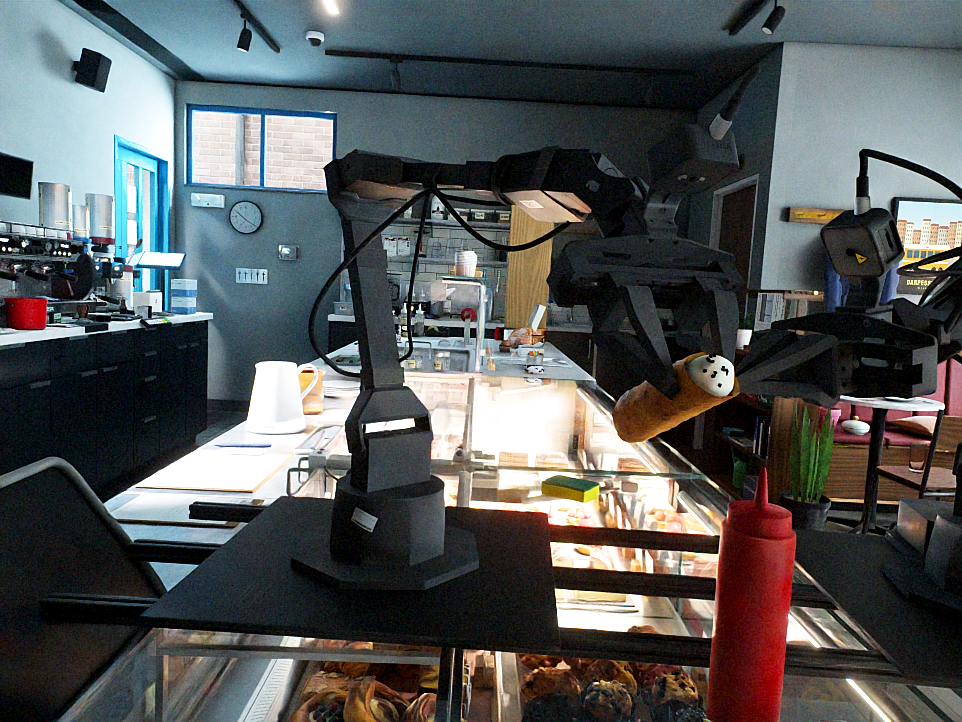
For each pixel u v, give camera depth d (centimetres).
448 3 413.8
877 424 383.8
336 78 580.7
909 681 65.8
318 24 459.7
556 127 622.7
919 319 58.2
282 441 185.8
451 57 511.2
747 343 454.3
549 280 52.5
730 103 46.2
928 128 455.4
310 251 630.6
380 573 75.4
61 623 75.1
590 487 117.2
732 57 482.4
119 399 389.3
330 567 76.3
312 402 223.2
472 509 101.3
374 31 466.7
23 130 418.7
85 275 391.9
